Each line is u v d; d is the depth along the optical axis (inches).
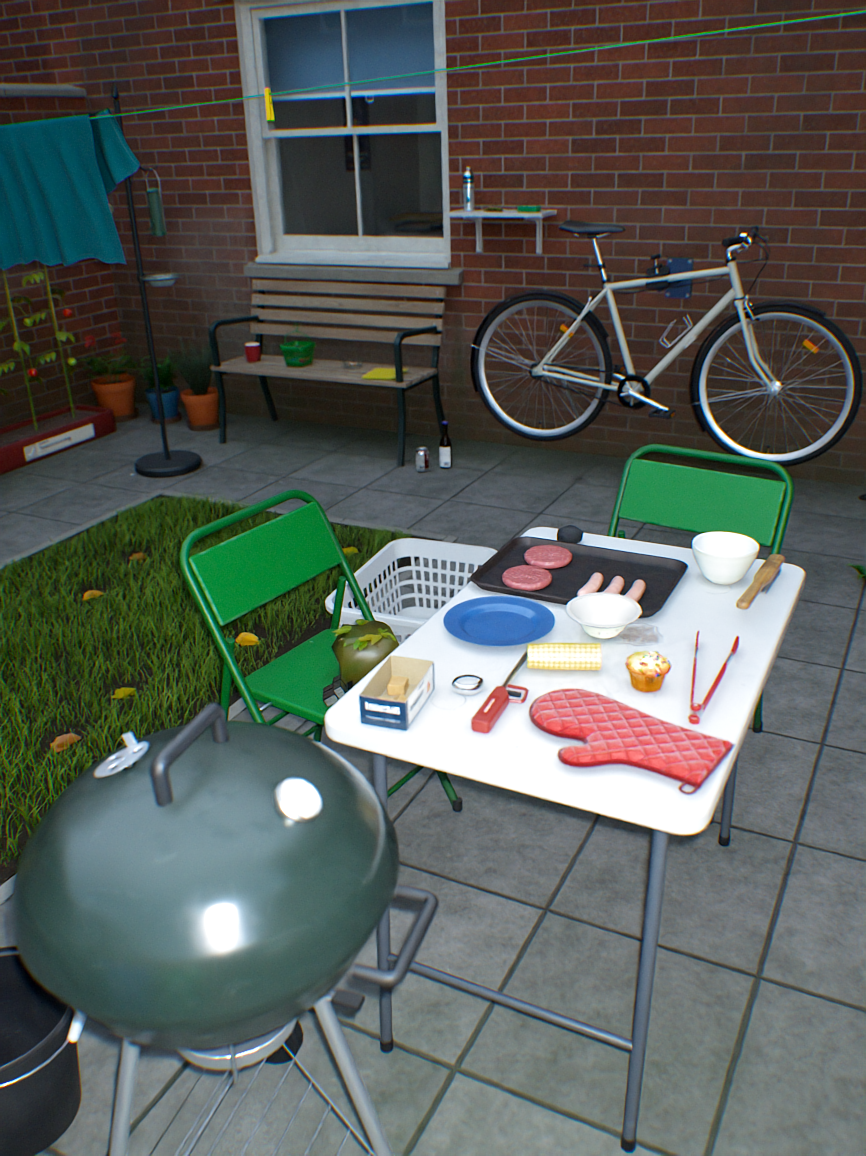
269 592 85.91
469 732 58.55
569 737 56.69
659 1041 71.88
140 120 218.39
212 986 41.15
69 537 167.00
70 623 132.87
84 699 116.84
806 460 166.49
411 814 96.95
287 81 210.99
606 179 178.28
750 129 164.49
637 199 177.19
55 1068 63.51
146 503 181.30
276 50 200.70
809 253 167.77
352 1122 66.70
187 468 196.53
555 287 190.41
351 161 321.45
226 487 188.66
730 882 86.77
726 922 82.43
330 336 211.15
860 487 177.87
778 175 165.28
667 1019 73.64
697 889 86.13
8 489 191.98
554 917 83.67
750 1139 64.54
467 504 175.96
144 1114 67.65
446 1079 69.57
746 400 182.22
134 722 110.51
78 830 44.92
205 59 205.32
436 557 131.70
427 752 57.21
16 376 219.11
